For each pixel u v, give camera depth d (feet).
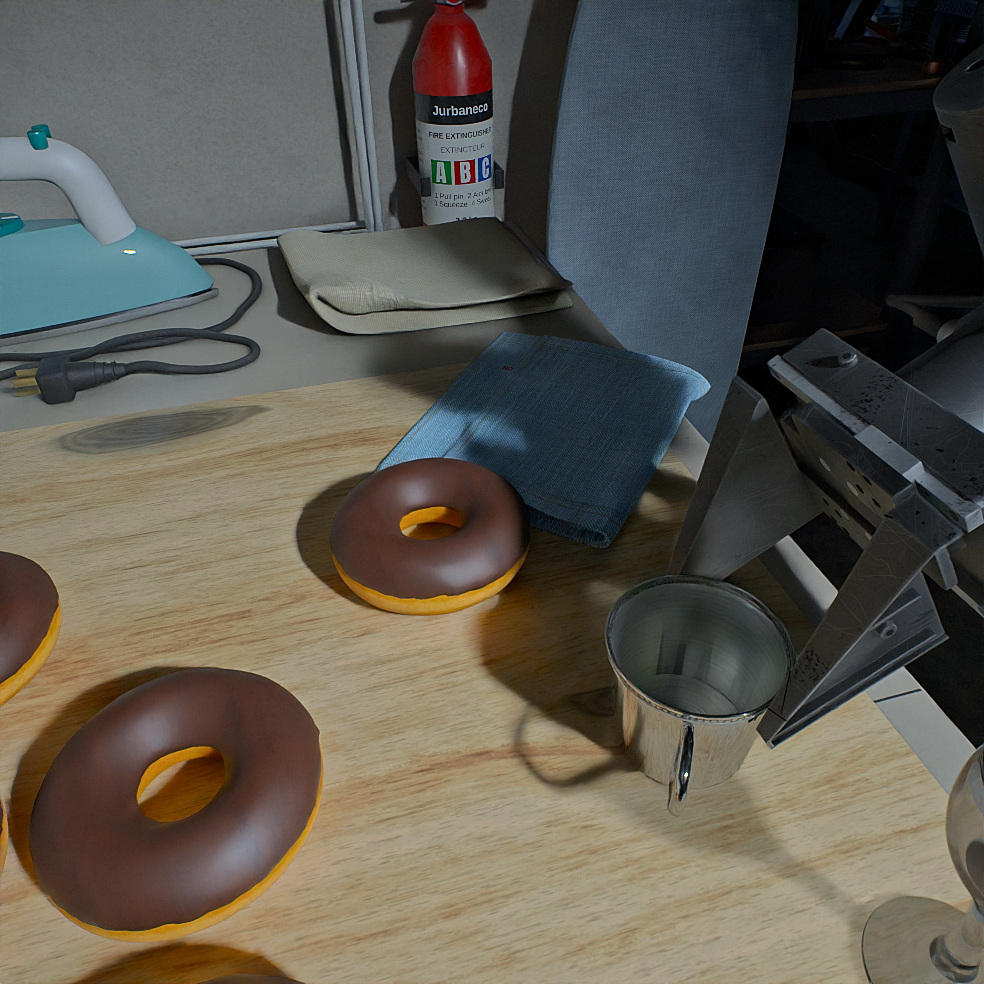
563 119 3.352
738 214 3.858
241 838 0.862
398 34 3.423
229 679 1.022
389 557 1.210
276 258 2.497
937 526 0.722
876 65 4.587
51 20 3.077
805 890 0.922
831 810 0.999
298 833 0.905
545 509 1.426
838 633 0.807
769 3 3.283
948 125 0.760
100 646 1.236
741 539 1.067
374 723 1.114
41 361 1.817
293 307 2.209
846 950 0.870
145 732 0.981
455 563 1.205
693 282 4.031
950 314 8.749
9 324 2.035
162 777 1.053
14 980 0.861
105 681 1.182
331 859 0.961
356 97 3.357
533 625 1.254
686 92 3.419
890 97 4.327
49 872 0.853
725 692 1.128
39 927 0.905
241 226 3.726
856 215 11.281
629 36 3.215
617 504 1.440
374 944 0.884
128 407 1.804
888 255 10.103
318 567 1.369
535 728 1.103
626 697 0.968
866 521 0.928
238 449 1.657
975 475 0.731
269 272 2.409
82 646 1.237
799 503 1.059
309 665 1.199
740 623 1.063
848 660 0.870
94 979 0.861
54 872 0.849
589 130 3.408
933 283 9.404
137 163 3.452
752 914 0.902
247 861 0.858
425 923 0.900
